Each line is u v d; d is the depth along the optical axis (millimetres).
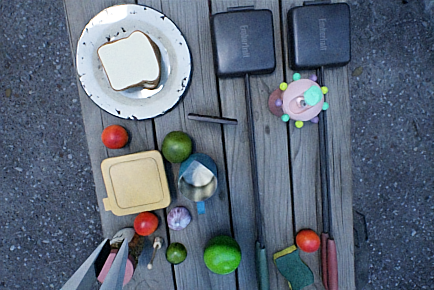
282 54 605
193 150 604
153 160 546
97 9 550
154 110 569
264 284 601
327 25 542
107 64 514
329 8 538
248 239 644
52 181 1328
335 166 632
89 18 551
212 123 599
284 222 644
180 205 621
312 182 634
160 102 570
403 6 1320
